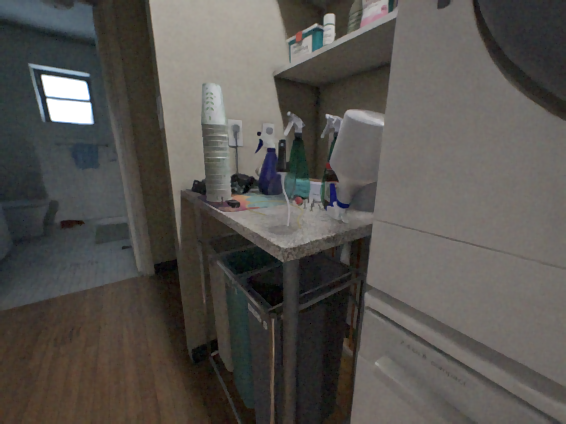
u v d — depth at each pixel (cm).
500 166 22.2
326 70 101.8
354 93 109.4
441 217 27.0
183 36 85.9
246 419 94.8
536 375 23.8
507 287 23.3
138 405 99.7
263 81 108.0
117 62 160.3
